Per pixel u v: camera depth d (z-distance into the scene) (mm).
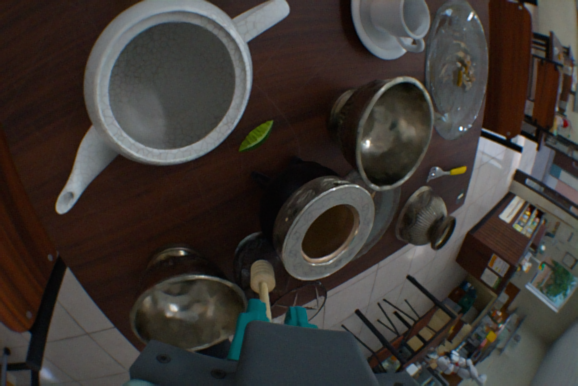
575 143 2204
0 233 165
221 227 296
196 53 199
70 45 146
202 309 285
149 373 57
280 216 215
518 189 3505
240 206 296
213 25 134
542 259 3119
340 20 249
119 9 155
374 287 2225
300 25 234
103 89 121
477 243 2890
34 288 203
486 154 2375
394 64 308
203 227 285
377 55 274
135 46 171
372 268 2034
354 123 229
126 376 1352
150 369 59
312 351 57
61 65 150
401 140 301
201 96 219
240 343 102
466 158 519
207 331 269
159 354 68
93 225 222
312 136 300
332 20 246
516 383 2473
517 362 2831
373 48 267
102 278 248
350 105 241
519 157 3390
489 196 3025
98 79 114
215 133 169
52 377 1039
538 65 887
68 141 180
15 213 201
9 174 198
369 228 248
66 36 140
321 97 283
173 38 183
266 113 262
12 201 199
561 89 1362
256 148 271
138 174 227
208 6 137
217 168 264
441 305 2100
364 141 307
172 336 250
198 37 191
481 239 2854
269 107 261
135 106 195
